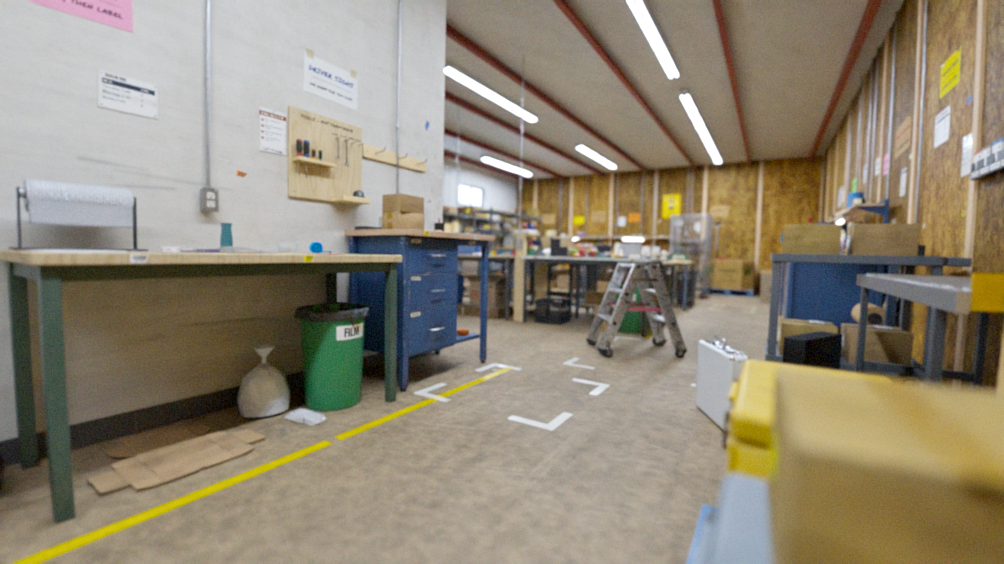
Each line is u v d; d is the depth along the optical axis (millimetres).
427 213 3325
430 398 2368
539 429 1982
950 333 2449
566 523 1282
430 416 2110
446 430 1947
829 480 334
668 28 4320
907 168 3425
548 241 5720
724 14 4024
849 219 5036
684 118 7145
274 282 2318
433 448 1764
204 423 1939
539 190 13204
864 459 323
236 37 2076
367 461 1638
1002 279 1038
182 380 1960
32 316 1524
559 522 1287
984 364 2033
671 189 11101
